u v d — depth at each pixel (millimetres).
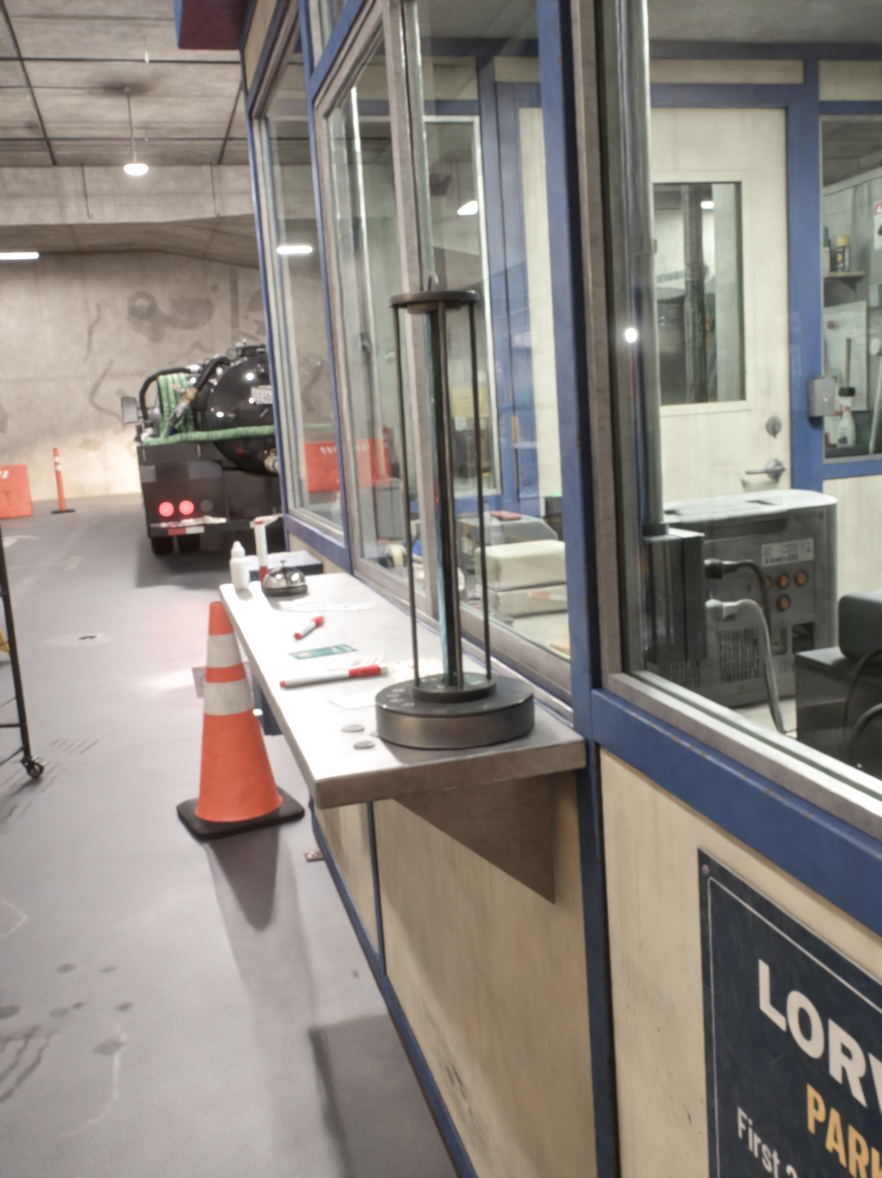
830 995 687
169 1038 2321
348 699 1234
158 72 12629
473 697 1061
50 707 5239
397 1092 2082
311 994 2457
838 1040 684
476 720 1025
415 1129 1971
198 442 10303
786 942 732
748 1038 798
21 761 4143
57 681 5787
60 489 18625
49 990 2559
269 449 10256
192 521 9898
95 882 3155
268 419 10155
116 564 10775
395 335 1034
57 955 2728
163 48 11850
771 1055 768
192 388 10275
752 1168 815
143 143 15683
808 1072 723
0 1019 2447
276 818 3501
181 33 2973
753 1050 793
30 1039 2356
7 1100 2146
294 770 4038
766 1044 773
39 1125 2061
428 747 1031
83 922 2902
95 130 14852
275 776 3985
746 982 792
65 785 4051
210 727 3507
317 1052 2231
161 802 3792
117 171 16912
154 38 11532
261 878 3101
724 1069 841
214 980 2550
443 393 1015
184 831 3504
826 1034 697
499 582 1882
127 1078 2189
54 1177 1914
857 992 659
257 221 3074
